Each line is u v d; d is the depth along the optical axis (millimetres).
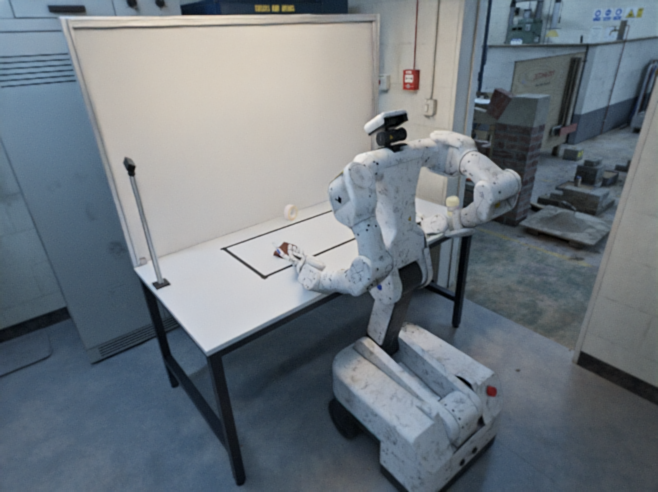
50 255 2049
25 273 2550
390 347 1809
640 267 1842
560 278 2989
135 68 1634
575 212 3815
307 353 2395
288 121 2166
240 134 2015
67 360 2431
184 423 1994
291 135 2207
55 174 1949
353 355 1819
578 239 3337
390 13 2440
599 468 1708
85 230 2111
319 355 2376
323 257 1882
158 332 2027
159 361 2389
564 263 3173
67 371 2349
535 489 1641
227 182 2055
